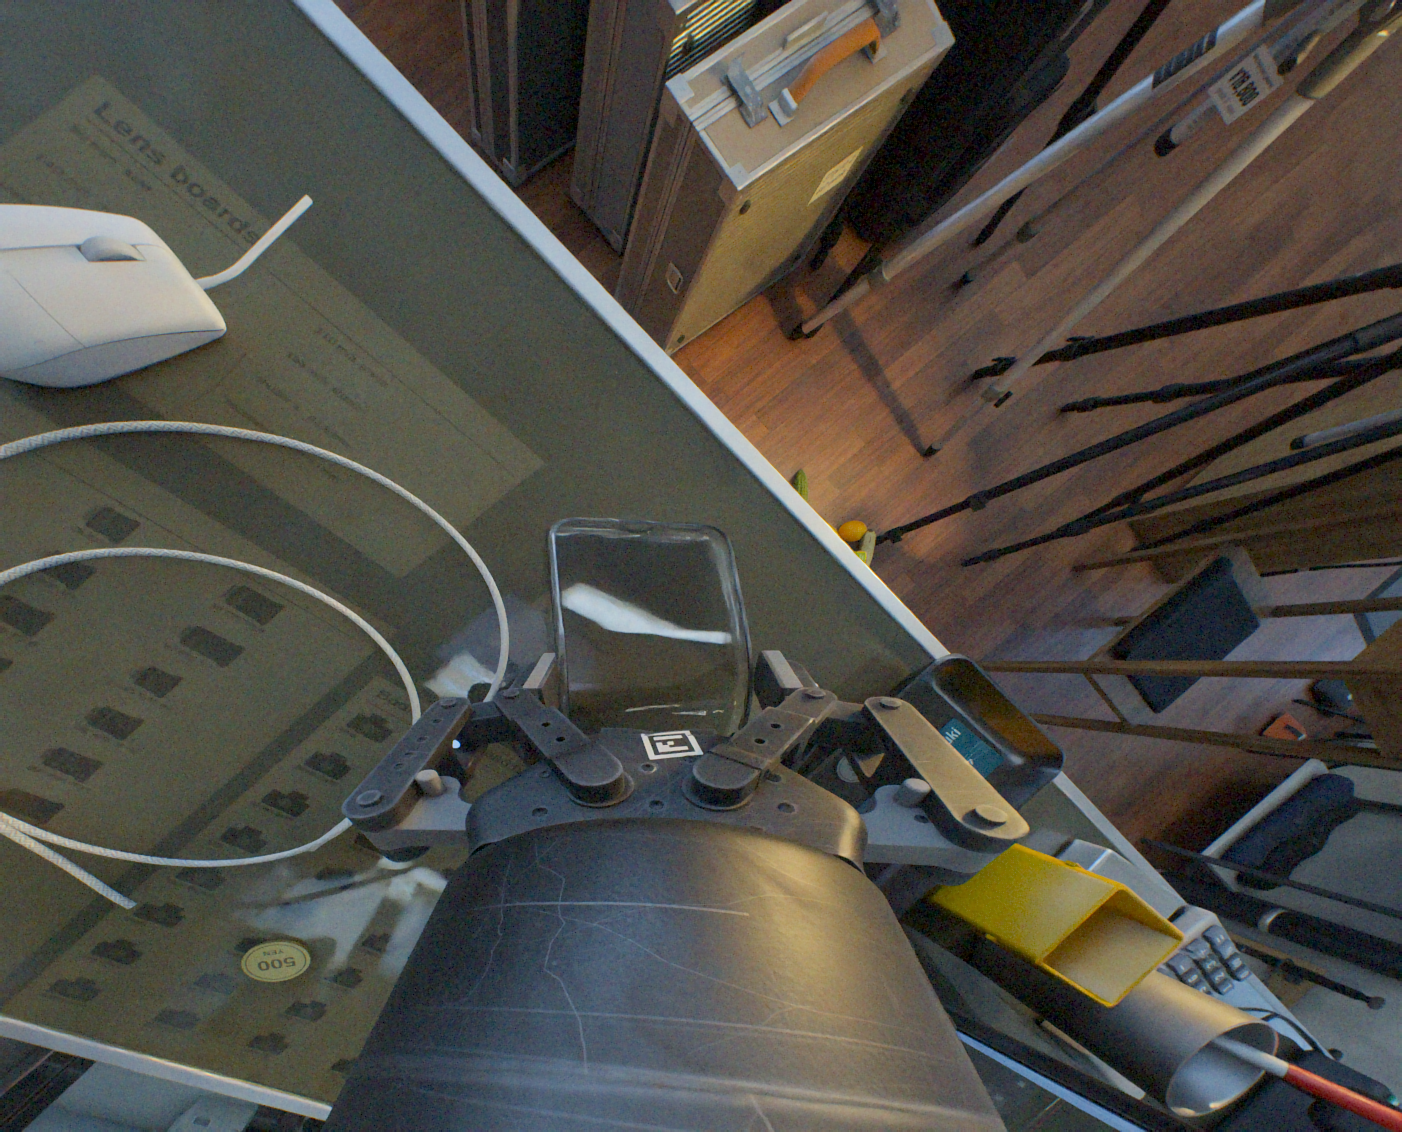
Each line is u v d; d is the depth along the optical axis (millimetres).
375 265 144
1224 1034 220
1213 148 1135
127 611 151
